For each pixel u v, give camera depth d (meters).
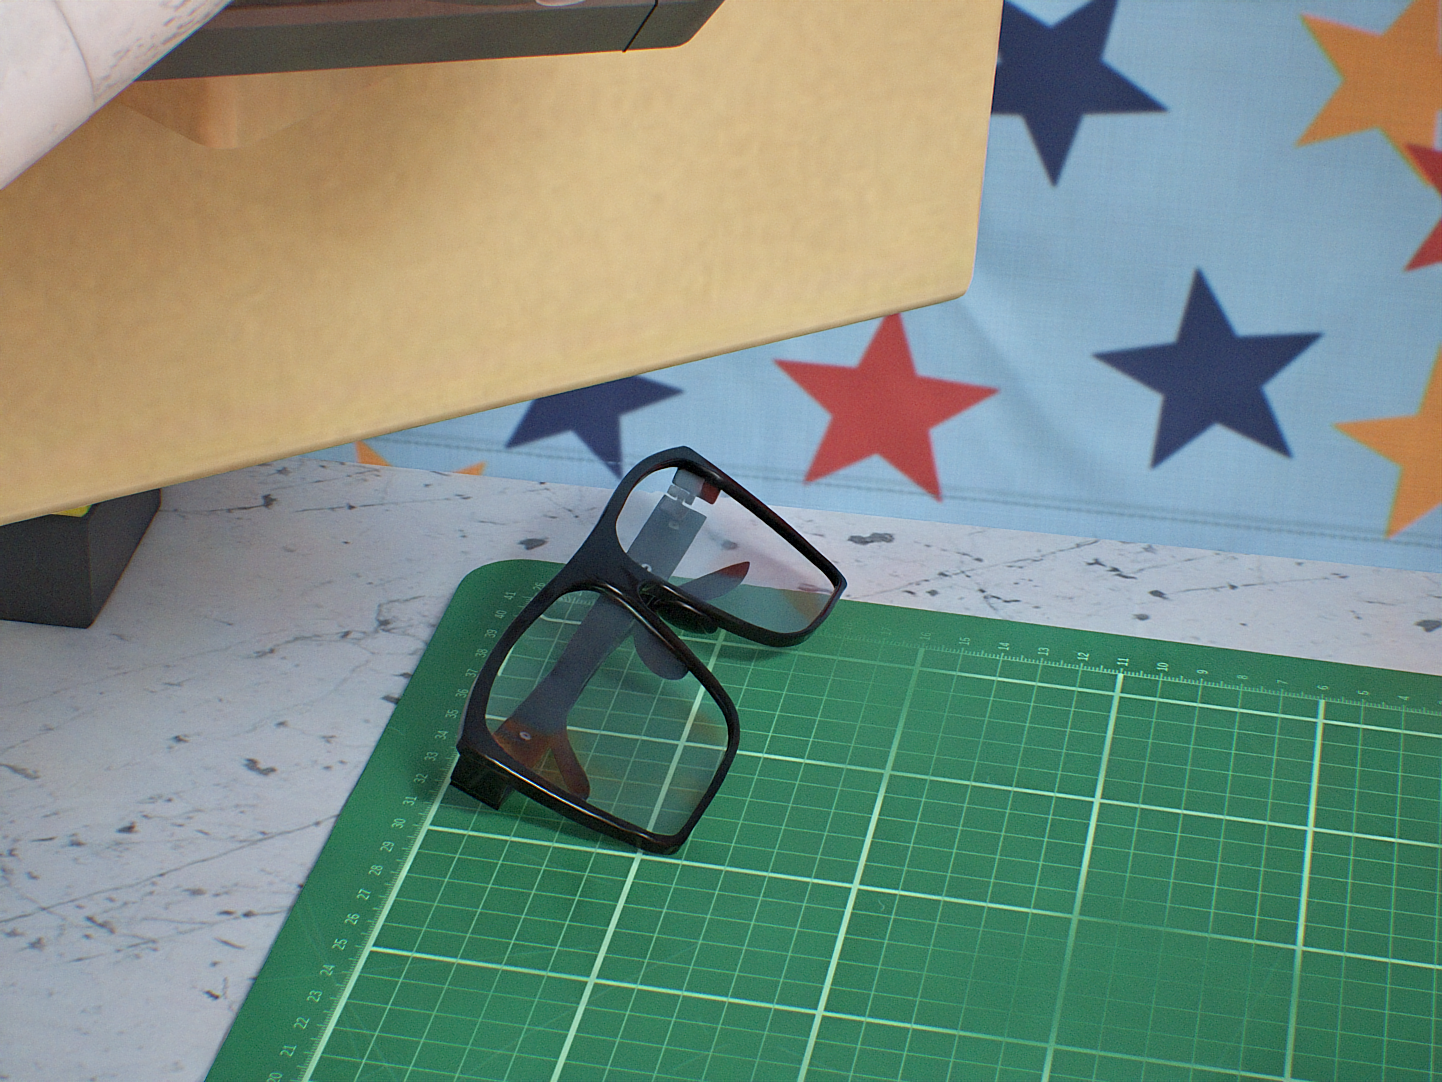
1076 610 0.983
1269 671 0.954
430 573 0.986
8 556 0.944
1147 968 0.837
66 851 0.865
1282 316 0.980
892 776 0.903
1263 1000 0.828
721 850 0.871
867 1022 0.815
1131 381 0.995
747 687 0.936
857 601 0.976
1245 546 1.013
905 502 1.021
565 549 1.000
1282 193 0.965
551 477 1.032
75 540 0.940
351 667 0.942
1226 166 0.963
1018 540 1.015
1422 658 0.969
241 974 0.826
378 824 0.875
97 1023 0.808
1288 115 0.955
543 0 0.421
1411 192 0.960
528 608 0.890
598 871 0.862
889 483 1.019
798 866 0.867
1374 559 1.010
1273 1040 0.816
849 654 0.952
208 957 0.831
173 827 0.875
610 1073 0.795
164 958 0.830
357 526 1.006
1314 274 0.974
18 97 0.299
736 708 0.927
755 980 0.827
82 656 0.941
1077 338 0.991
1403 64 0.944
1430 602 0.995
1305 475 1.001
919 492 1.019
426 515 1.013
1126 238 0.976
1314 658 0.966
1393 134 0.953
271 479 1.027
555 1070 0.795
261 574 0.981
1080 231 0.977
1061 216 0.976
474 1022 0.809
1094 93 0.959
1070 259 0.981
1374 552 1.009
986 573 0.998
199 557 0.988
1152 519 1.013
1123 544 1.016
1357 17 0.940
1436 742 0.927
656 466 0.962
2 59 0.295
